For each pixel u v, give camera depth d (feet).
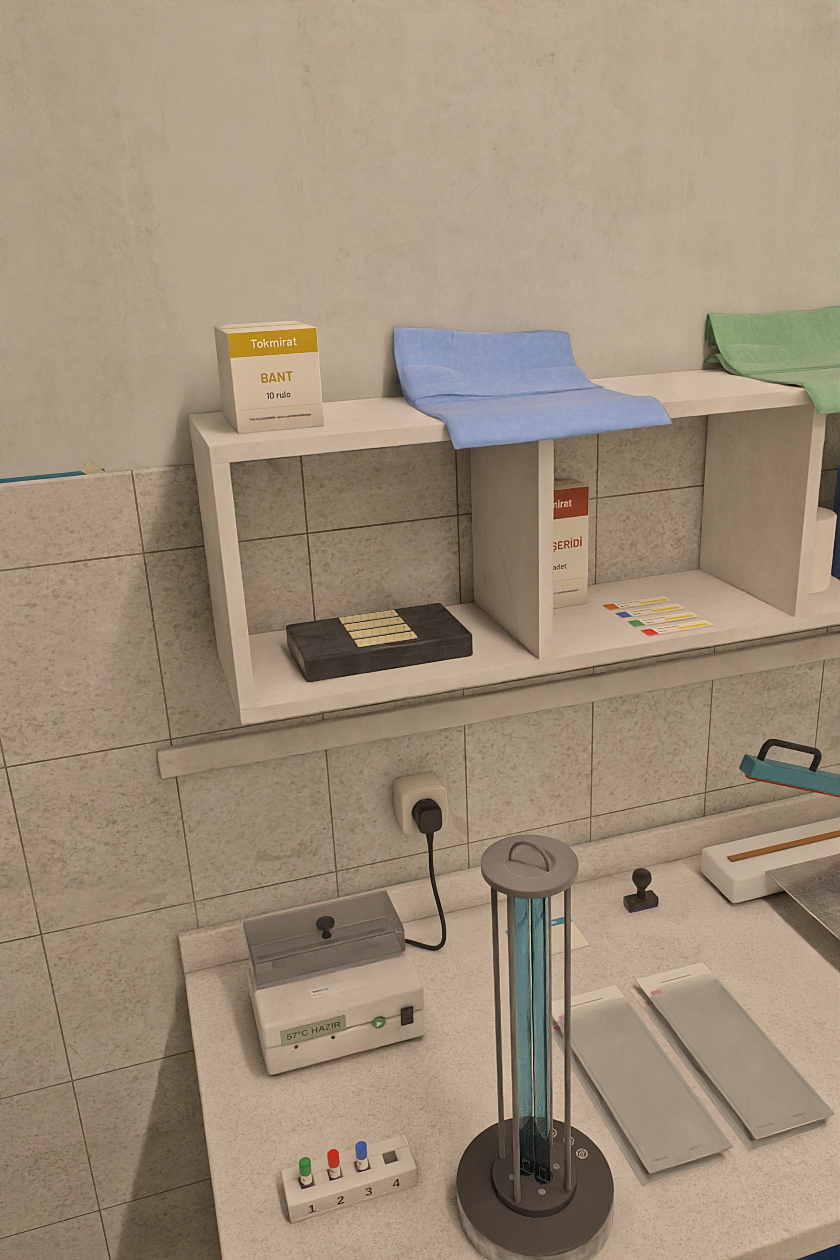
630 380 4.202
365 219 3.840
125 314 3.696
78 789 4.211
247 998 4.418
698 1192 3.434
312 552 4.180
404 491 4.214
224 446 3.207
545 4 3.783
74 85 3.417
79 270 3.604
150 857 4.412
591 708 4.857
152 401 3.823
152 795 4.319
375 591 4.322
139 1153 4.912
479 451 4.118
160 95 3.503
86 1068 4.664
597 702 4.856
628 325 4.301
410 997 4.034
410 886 4.808
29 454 3.754
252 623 4.202
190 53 3.489
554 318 4.192
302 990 4.046
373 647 3.750
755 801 5.370
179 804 4.371
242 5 3.488
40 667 3.997
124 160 3.534
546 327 4.195
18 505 3.775
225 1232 3.368
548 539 3.665
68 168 3.491
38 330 3.627
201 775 4.358
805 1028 4.114
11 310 3.581
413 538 4.295
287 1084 3.954
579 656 3.865
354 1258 3.262
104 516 3.882
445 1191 3.478
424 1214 3.400
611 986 4.319
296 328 3.316
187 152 3.585
